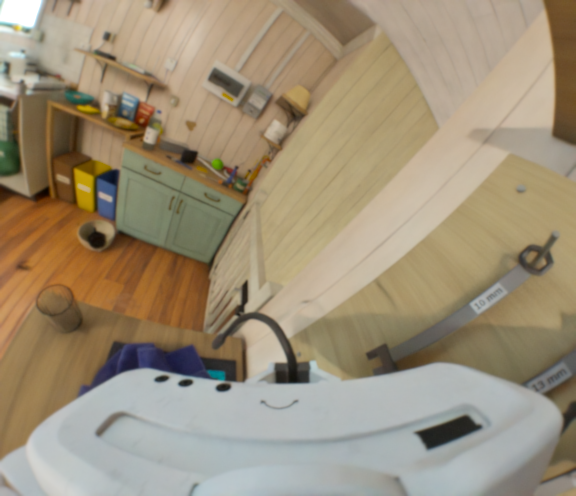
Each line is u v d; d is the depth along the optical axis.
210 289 1.329
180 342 0.358
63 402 0.131
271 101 1.108
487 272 0.115
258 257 0.705
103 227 1.009
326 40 0.808
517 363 0.072
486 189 0.129
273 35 0.767
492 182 0.124
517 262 0.094
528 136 0.097
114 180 1.153
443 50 0.410
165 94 0.895
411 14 0.342
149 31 0.552
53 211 0.807
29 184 0.593
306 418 0.051
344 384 0.073
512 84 0.104
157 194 1.035
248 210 1.133
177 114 1.021
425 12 0.296
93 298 0.775
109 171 1.034
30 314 0.160
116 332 0.275
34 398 0.098
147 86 0.813
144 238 1.240
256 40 0.769
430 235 0.174
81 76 0.560
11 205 0.532
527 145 0.099
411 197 0.227
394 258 0.223
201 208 1.188
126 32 0.496
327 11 0.572
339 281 0.292
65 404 0.132
